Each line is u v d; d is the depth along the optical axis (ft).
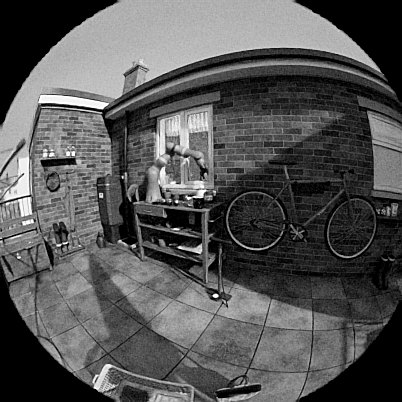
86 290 4.474
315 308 3.670
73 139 7.040
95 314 3.475
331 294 4.041
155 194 6.769
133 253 7.961
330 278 4.940
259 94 5.295
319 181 4.100
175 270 6.632
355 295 3.454
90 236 8.678
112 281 5.384
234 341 3.104
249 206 6.257
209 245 6.572
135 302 4.456
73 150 6.925
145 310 4.160
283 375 1.730
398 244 3.132
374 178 3.864
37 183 5.306
